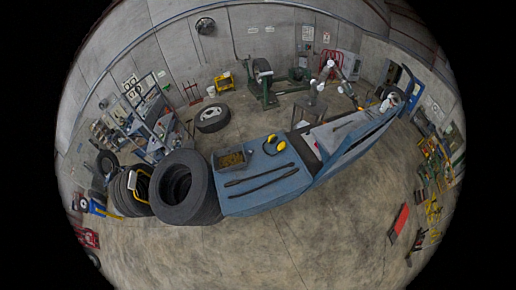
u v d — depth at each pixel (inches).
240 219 59.85
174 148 69.22
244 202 31.13
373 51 115.84
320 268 34.06
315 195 63.97
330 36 121.75
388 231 30.81
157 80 101.28
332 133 29.49
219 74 137.61
